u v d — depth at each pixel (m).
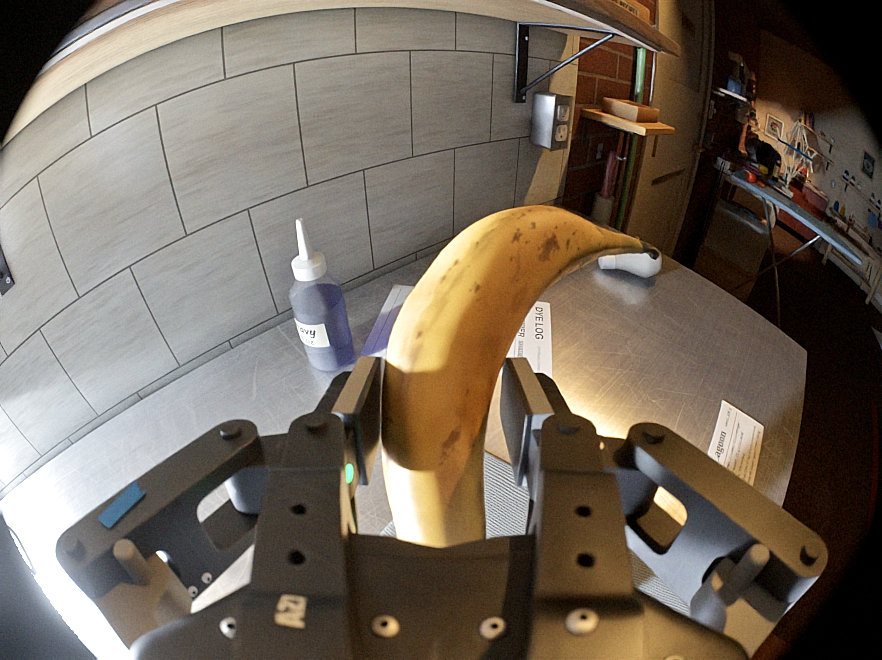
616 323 0.465
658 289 0.527
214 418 0.347
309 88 0.324
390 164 0.453
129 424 0.325
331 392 0.099
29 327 0.198
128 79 0.180
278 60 0.281
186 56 0.211
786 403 0.339
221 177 0.317
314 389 0.384
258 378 0.393
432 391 0.097
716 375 0.389
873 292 2.164
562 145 0.589
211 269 0.362
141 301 0.313
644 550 0.060
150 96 0.210
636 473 0.065
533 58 0.491
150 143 0.239
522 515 0.280
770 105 2.754
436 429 0.095
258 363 0.411
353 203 0.450
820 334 1.752
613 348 0.430
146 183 0.258
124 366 0.324
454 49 0.402
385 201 0.481
